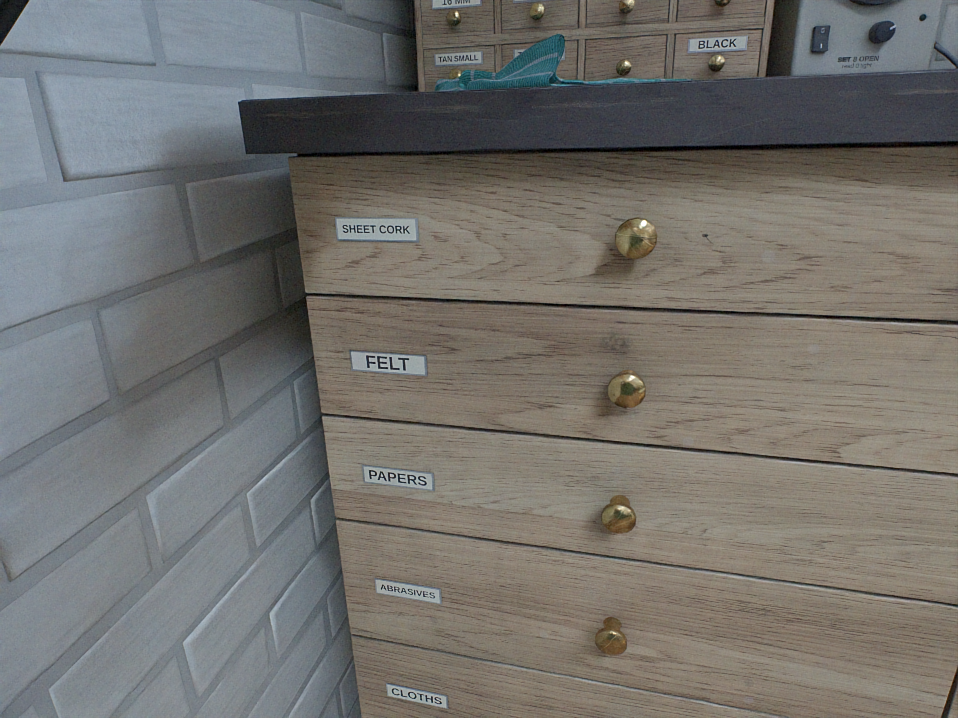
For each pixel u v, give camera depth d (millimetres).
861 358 466
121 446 462
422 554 643
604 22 748
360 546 661
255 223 604
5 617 386
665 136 419
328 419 612
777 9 762
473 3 775
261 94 601
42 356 397
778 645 573
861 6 692
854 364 469
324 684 812
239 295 587
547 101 430
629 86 414
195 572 554
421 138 461
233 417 593
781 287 463
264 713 679
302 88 674
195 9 510
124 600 479
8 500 381
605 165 464
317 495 762
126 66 449
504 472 582
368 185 516
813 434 496
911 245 432
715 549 554
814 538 527
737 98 400
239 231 581
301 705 756
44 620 412
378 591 675
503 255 508
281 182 644
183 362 525
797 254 452
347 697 885
